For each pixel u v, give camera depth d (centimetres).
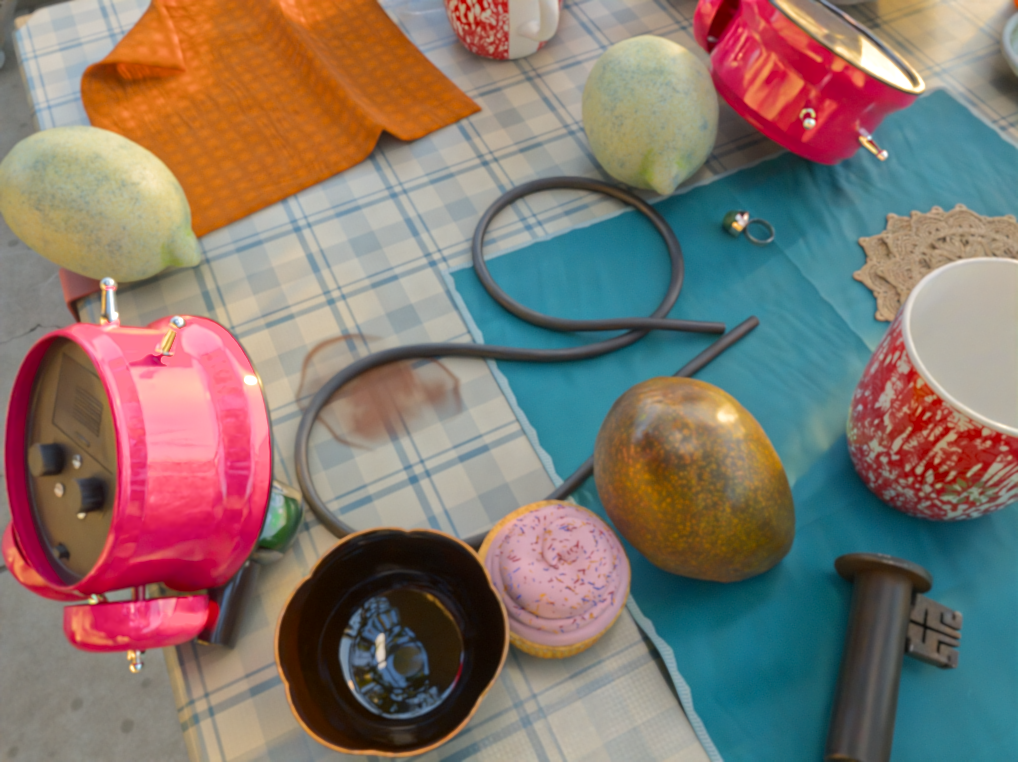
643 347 41.4
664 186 43.3
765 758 31.1
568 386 40.2
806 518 36.3
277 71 53.7
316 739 26.6
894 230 45.2
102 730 102.6
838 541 35.5
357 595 32.1
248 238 46.1
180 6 57.5
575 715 32.1
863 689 30.0
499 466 38.0
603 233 45.7
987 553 35.2
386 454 38.5
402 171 48.7
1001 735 31.3
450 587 32.2
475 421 39.4
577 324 41.2
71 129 40.4
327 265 44.9
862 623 31.3
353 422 39.4
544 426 39.0
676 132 42.3
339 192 47.9
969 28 55.2
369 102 51.5
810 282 43.5
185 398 28.8
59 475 31.3
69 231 39.2
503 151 49.5
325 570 30.3
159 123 51.2
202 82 53.4
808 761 31.0
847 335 41.6
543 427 39.0
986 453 29.2
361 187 48.1
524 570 29.8
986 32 54.9
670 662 31.9
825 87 40.9
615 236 45.5
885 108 41.9
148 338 30.0
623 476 30.0
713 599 33.7
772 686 32.4
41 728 102.8
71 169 38.8
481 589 30.5
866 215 46.0
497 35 51.9
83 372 30.1
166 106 52.1
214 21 56.9
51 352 31.7
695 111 42.4
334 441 38.9
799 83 41.3
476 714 32.2
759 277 43.7
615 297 43.2
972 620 33.7
